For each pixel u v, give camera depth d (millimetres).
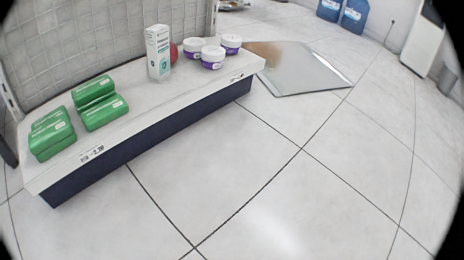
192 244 409
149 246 393
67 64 458
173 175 524
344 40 1499
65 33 404
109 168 492
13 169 441
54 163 330
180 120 600
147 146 558
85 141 378
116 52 560
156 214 447
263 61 667
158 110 466
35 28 328
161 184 502
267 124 681
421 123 822
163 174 522
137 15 535
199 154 577
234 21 1394
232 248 410
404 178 561
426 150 675
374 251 393
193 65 603
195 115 638
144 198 470
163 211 454
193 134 624
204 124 656
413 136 732
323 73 979
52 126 330
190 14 668
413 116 854
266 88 823
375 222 453
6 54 292
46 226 363
